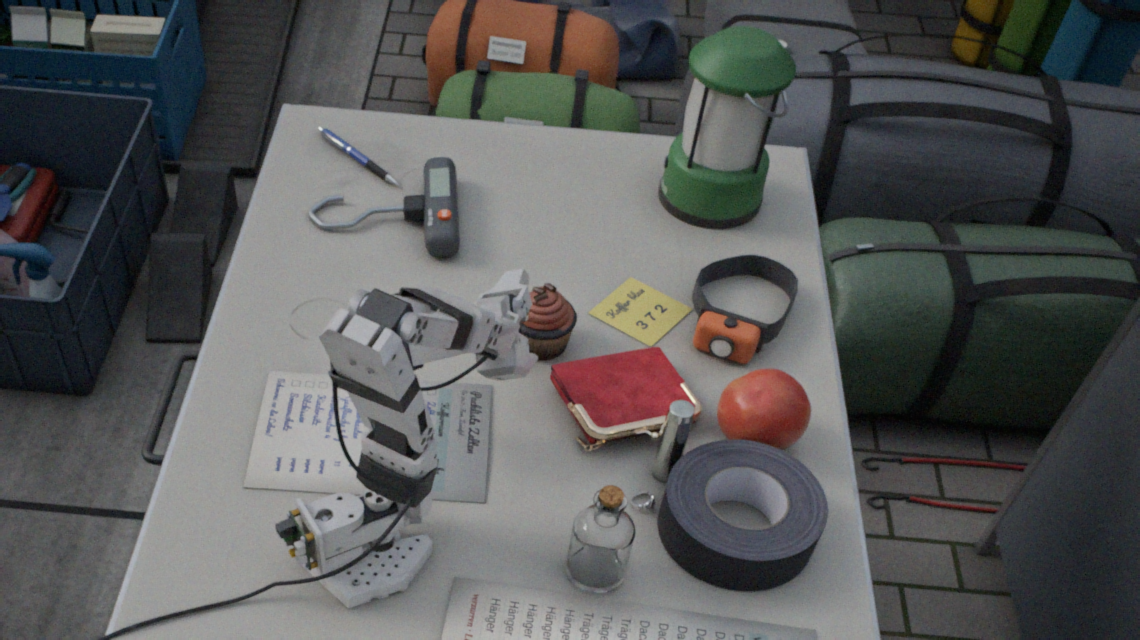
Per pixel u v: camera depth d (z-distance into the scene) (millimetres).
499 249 1190
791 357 1110
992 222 2143
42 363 1944
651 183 1270
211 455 1002
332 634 897
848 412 1996
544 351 1080
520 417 1046
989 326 1841
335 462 1000
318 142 1289
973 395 1930
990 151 2060
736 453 971
